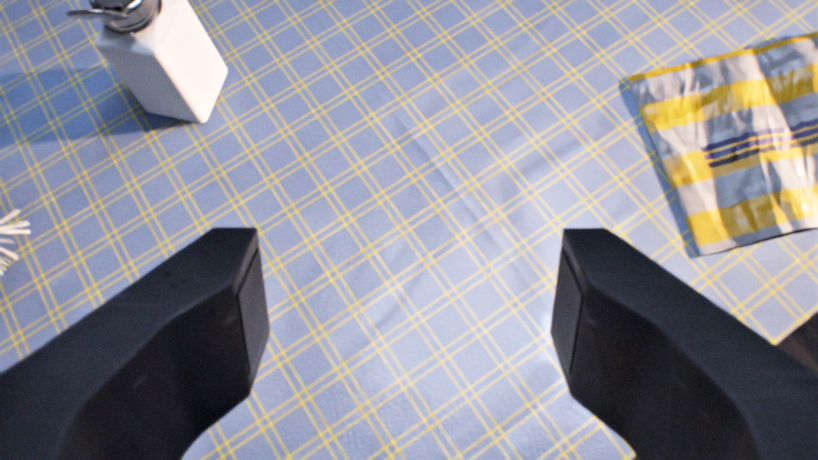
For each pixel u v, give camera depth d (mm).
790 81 486
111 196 489
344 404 420
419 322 438
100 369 83
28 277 468
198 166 494
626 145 479
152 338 90
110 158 502
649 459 98
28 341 449
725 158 466
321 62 524
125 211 483
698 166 466
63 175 499
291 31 537
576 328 109
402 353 431
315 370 430
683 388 87
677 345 88
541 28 523
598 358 105
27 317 456
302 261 460
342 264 457
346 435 413
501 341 430
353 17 539
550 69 508
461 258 453
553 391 415
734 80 486
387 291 447
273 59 528
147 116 514
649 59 506
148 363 89
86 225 481
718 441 81
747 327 91
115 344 87
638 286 101
